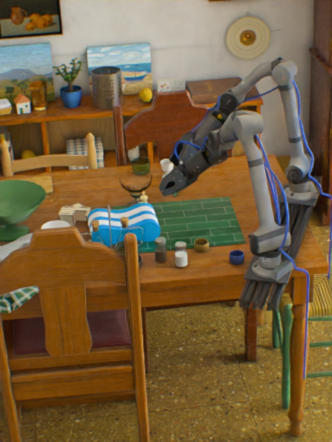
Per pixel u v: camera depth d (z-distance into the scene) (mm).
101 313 3245
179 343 3897
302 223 3149
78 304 2884
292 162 3231
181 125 3705
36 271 2789
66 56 4506
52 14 4388
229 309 4101
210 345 3877
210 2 4458
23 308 2985
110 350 3006
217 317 4051
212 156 3043
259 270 2862
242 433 3398
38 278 2805
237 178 3530
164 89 4511
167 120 3689
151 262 3025
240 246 3092
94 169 3643
